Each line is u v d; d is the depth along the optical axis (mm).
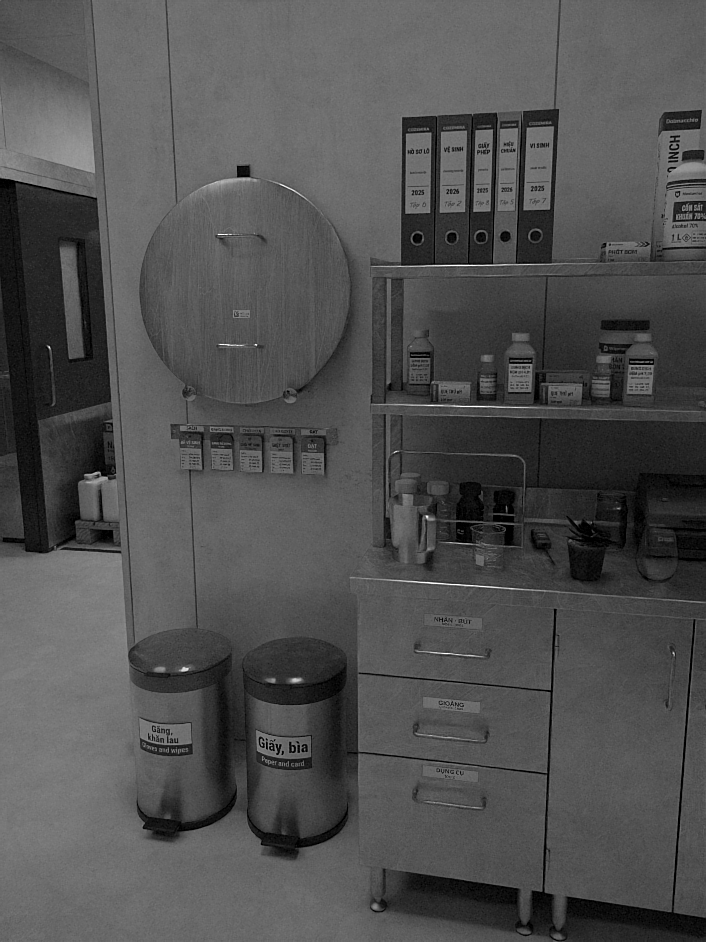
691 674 1749
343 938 1995
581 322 2194
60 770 2699
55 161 4954
